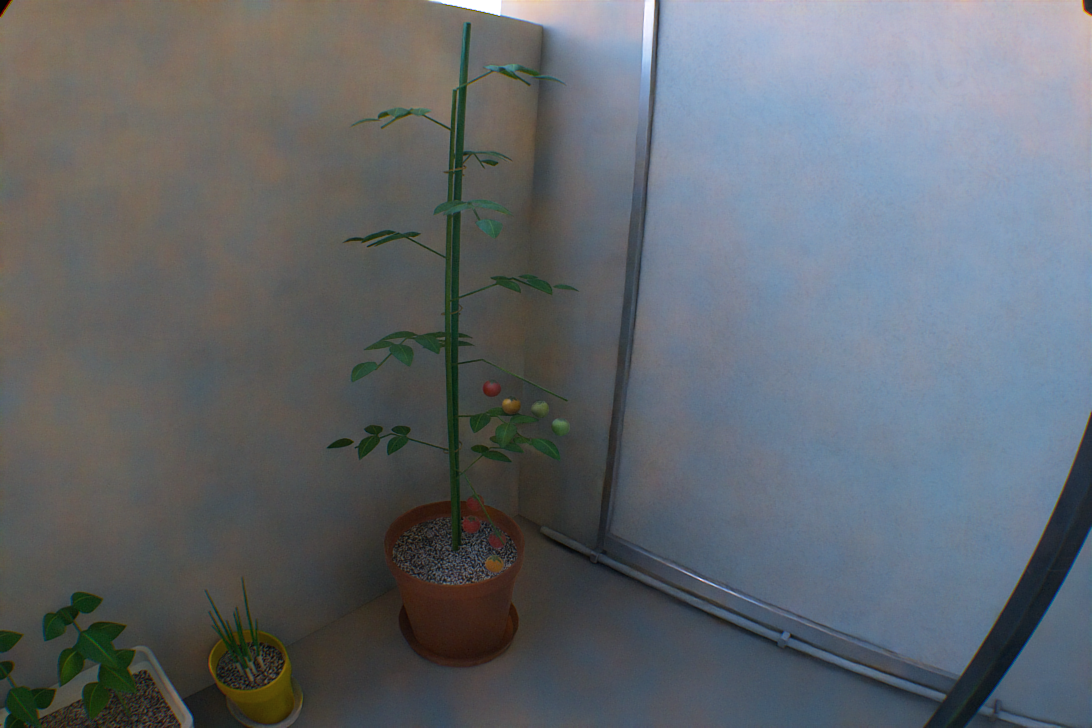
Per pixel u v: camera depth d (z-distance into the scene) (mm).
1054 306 602
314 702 832
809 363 887
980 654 445
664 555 1171
